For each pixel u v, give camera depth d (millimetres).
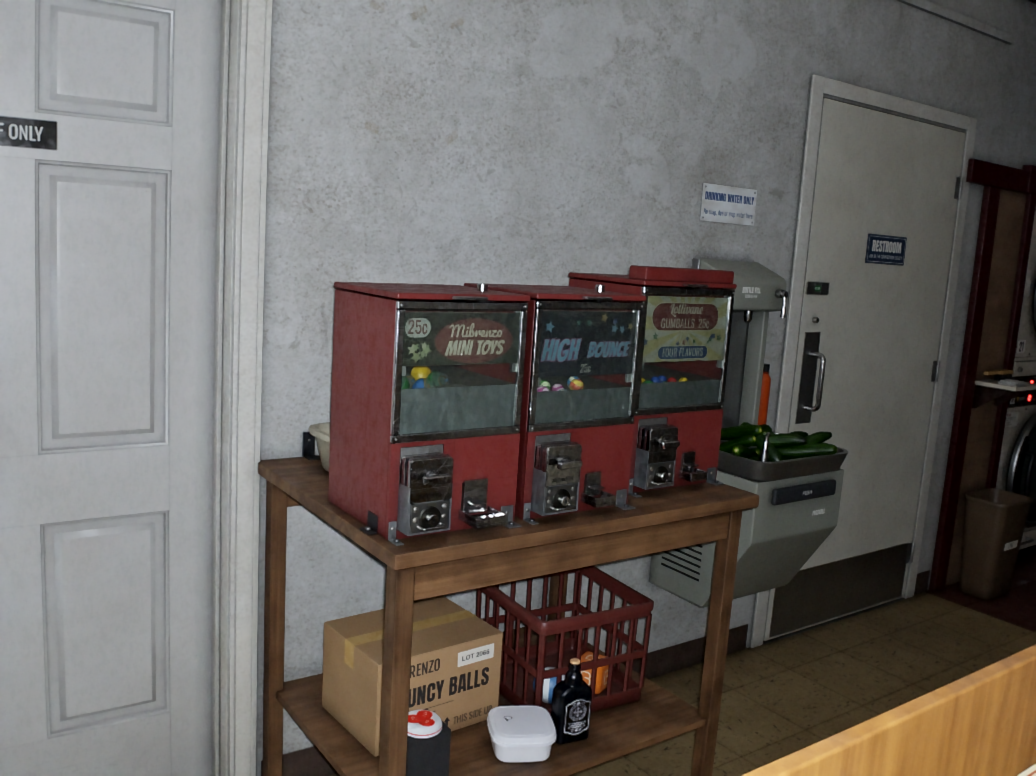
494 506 1797
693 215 2883
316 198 2160
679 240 2866
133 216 2011
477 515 1763
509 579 1797
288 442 2220
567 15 2486
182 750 2275
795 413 3331
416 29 2236
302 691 2246
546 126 2505
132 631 2158
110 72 1935
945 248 3740
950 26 3535
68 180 1927
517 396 1783
